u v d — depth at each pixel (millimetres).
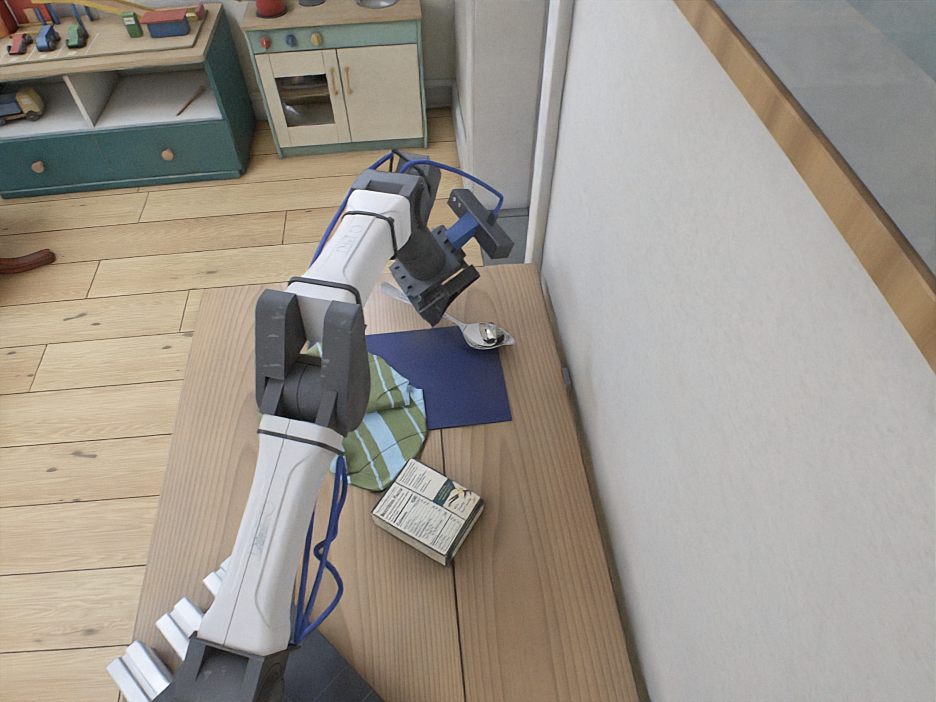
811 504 333
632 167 574
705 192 431
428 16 2417
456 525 710
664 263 518
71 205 2337
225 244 2189
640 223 567
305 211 2295
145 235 2224
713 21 351
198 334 934
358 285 562
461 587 703
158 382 1822
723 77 389
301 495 521
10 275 2106
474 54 1809
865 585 291
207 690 470
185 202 2336
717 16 348
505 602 692
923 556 252
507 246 796
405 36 2143
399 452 804
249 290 989
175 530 744
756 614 404
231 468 796
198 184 2404
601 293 715
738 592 428
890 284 233
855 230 251
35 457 1667
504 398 857
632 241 593
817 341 317
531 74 1872
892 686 274
